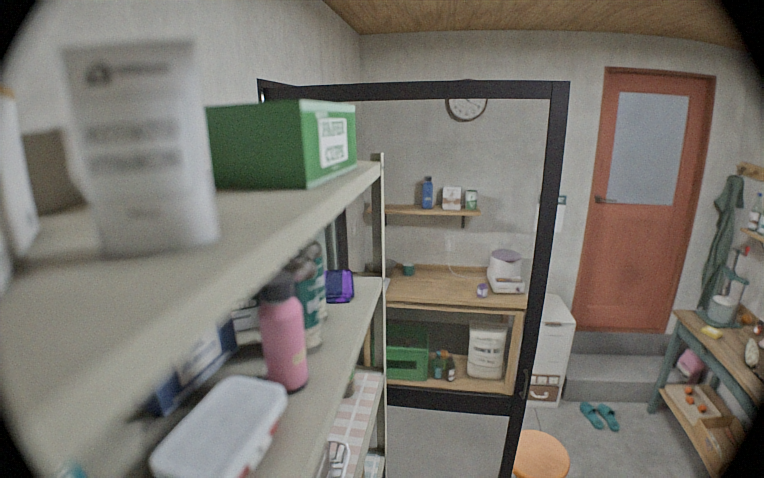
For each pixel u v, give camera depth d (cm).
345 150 70.9
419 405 135.8
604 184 236.2
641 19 166.7
